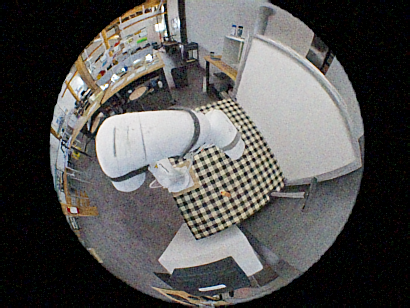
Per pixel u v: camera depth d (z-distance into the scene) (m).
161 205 1.222
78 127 0.648
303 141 0.361
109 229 0.820
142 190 1.283
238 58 1.095
